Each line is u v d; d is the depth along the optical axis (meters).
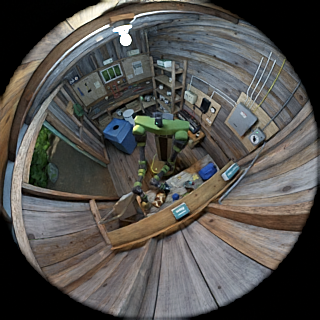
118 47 1.258
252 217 0.213
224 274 0.093
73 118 1.402
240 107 0.826
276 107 0.383
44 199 0.411
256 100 0.603
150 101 2.970
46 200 0.428
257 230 0.164
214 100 1.253
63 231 0.418
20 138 0.343
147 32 1.039
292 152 0.188
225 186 0.778
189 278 0.152
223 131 1.454
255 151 0.916
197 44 0.694
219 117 1.375
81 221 0.705
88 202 1.014
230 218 0.386
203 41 0.579
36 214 0.258
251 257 0.082
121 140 1.820
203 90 1.328
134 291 0.104
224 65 0.674
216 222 0.477
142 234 0.707
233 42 0.298
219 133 1.579
